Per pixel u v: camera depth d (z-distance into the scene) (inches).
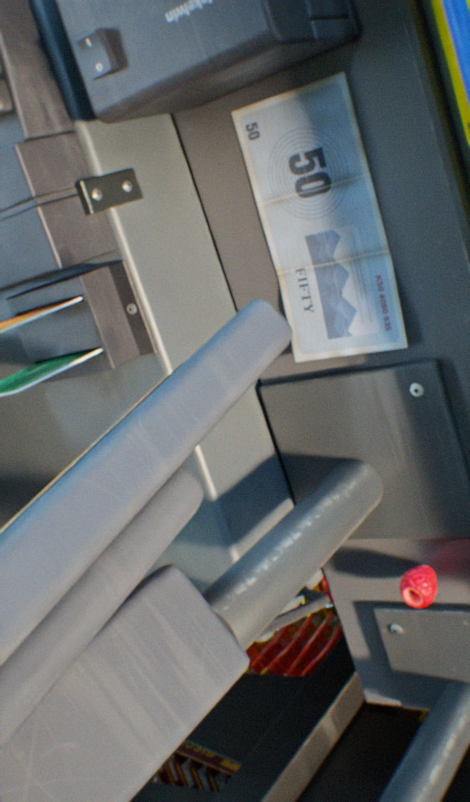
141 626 13.80
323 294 19.05
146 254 18.48
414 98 16.34
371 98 16.81
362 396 19.25
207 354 11.10
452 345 17.89
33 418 21.91
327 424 20.09
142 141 18.78
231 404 10.99
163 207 19.09
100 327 17.90
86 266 18.80
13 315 19.25
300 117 17.78
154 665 13.57
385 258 17.94
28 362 21.16
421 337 18.22
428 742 19.05
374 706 30.81
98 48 15.49
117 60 15.64
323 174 18.00
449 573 20.17
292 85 17.63
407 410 18.74
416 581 19.59
